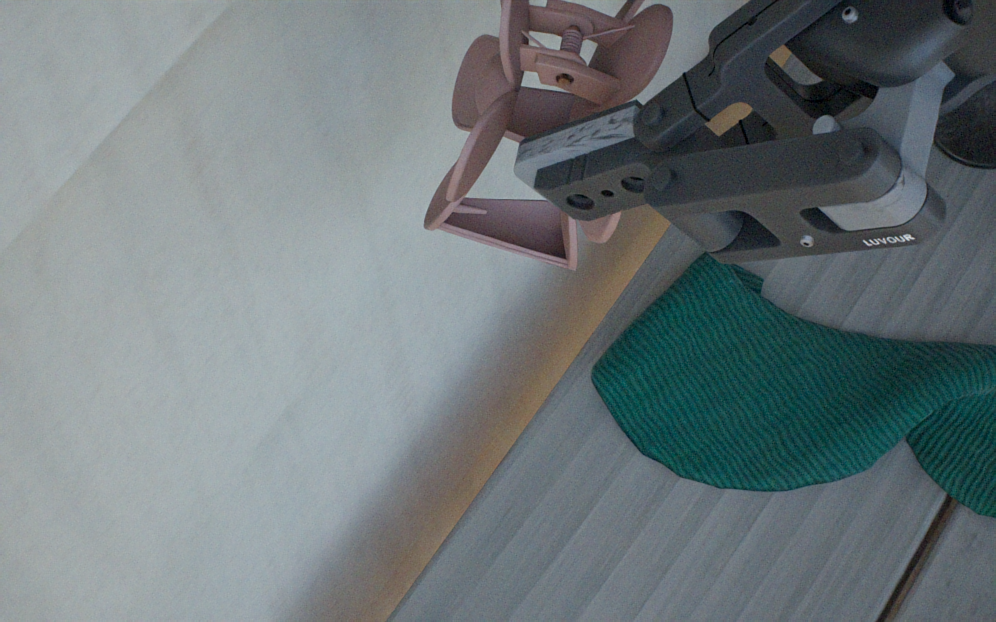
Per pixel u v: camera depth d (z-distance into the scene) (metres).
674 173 0.382
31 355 0.417
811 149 0.358
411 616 0.580
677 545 0.589
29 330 0.413
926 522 0.589
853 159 0.346
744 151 0.371
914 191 0.352
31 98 0.367
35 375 0.422
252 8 0.439
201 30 0.408
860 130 0.351
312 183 0.495
